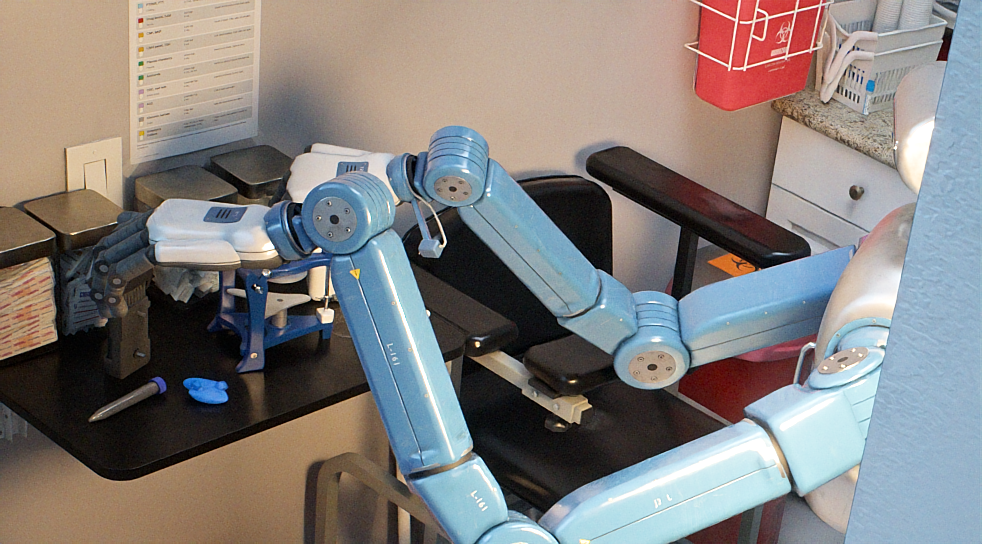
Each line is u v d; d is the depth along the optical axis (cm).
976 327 132.7
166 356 266.5
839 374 230.4
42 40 252.7
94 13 257.1
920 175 235.4
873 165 385.7
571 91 341.9
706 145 381.9
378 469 318.8
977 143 127.7
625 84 353.1
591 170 339.4
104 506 297.6
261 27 280.5
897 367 138.1
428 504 212.5
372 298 206.6
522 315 330.7
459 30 313.0
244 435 256.5
